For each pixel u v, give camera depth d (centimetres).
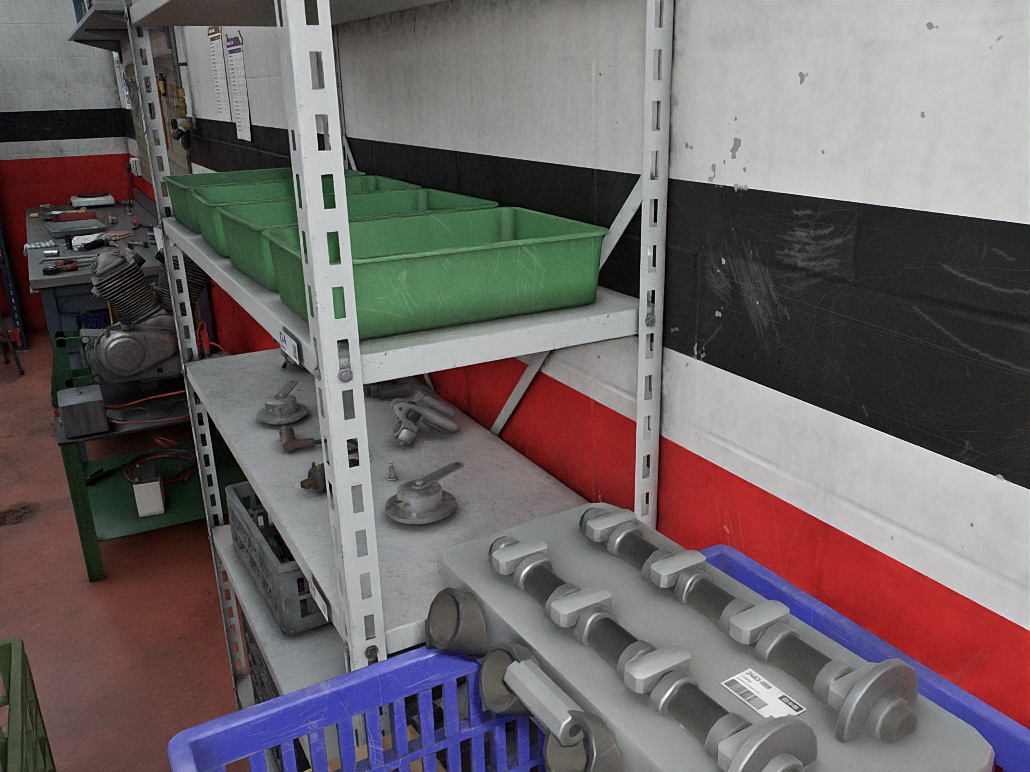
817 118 74.6
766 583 75.3
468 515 117.3
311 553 108.8
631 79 96.2
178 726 227.2
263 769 61.8
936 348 68.4
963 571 69.9
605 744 46.4
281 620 157.7
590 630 53.1
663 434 103.0
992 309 63.7
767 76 78.8
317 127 203.2
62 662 254.0
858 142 71.4
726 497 94.7
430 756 69.3
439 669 67.2
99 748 220.3
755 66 79.8
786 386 83.7
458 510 118.8
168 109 394.6
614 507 70.4
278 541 190.3
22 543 321.9
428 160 149.6
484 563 62.7
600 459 116.9
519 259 91.9
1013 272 61.8
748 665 51.1
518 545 61.0
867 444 76.2
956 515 69.6
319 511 119.5
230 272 121.4
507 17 117.5
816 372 80.0
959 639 71.4
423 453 137.4
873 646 66.1
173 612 276.9
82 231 455.8
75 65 575.5
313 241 76.7
